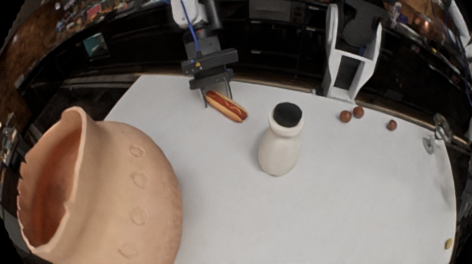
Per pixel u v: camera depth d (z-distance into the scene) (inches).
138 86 23.65
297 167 14.72
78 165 3.92
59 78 95.41
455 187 28.36
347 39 15.63
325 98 19.77
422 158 13.31
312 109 18.73
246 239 11.40
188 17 13.14
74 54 77.04
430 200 9.95
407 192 11.47
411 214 9.95
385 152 14.64
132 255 4.64
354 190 12.80
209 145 16.58
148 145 8.28
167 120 18.84
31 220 3.07
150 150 8.07
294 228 11.62
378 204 11.57
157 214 6.17
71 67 89.42
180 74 76.16
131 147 7.28
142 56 72.40
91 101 72.69
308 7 40.31
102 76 88.37
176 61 71.33
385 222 10.38
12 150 17.67
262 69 65.23
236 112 17.36
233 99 20.18
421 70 37.52
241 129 17.52
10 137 19.91
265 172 14.65
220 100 18.44
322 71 57.94
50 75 83.33
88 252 3.49
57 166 7.91
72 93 83.58
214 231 11.86
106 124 7.87
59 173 8.19
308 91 64.56
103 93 75.34
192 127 18.01
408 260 7.13
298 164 14.88
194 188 14.06
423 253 6.66
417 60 35.94
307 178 14.02
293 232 11.43
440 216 8.13
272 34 52.52
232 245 11.16
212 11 13.82
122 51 71.12
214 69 16.94
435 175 11.46
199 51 13.65
